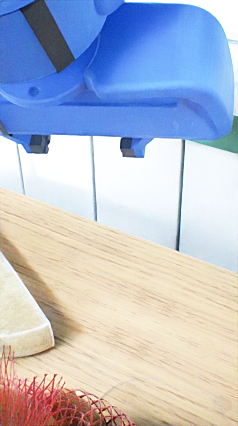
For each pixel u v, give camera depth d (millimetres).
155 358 454
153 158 578
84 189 653
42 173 675
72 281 517
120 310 491
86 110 348
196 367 447
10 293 470
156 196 604
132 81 303
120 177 615
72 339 471
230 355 454
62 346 466
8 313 455
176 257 534
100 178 631
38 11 244
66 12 256
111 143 595
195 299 497
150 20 316
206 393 430
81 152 624
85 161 629
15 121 372
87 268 528
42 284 516
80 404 347
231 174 541
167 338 468
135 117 347
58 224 574
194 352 457
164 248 543
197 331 472
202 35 310
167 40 308
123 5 324
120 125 357
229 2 487
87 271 526
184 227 607
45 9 246
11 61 266
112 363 453
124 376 443
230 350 457
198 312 486
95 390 436
